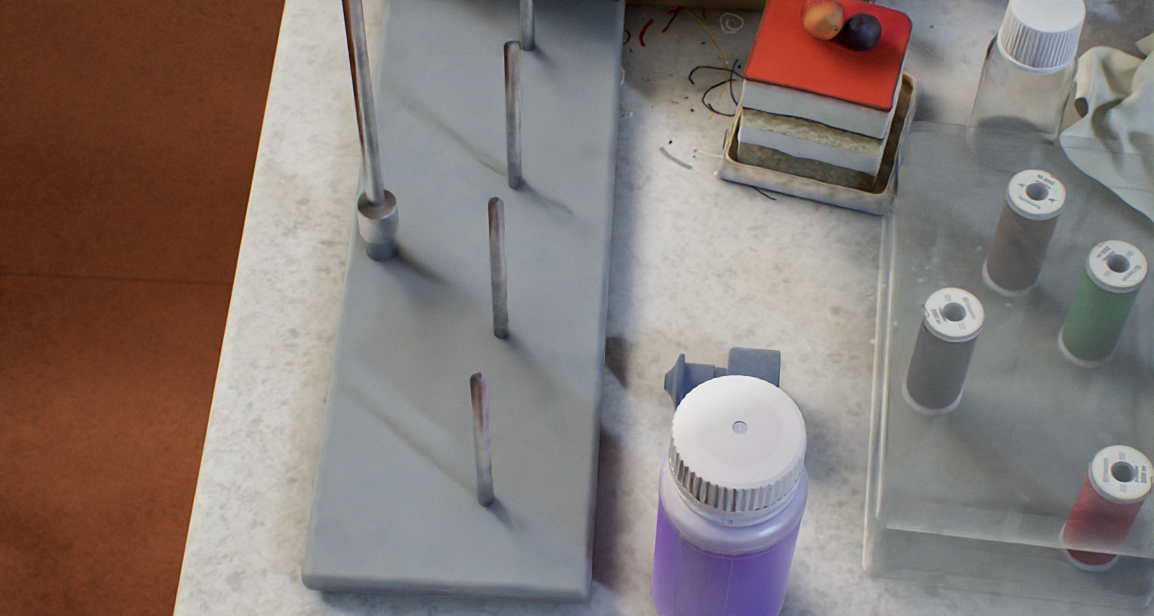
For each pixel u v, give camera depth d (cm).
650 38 90.1
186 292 167.4
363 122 74.7
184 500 156.6
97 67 180.7
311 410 79.2
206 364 163.5
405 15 88.8
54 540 154.7
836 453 78.4
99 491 157.0
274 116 87.4
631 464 78.1
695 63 89.3
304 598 74.8
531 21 86.2
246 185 173.5
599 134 85.2
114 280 168.0
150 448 159.2
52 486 157.2
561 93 86.4
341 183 85.4
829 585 75.3
